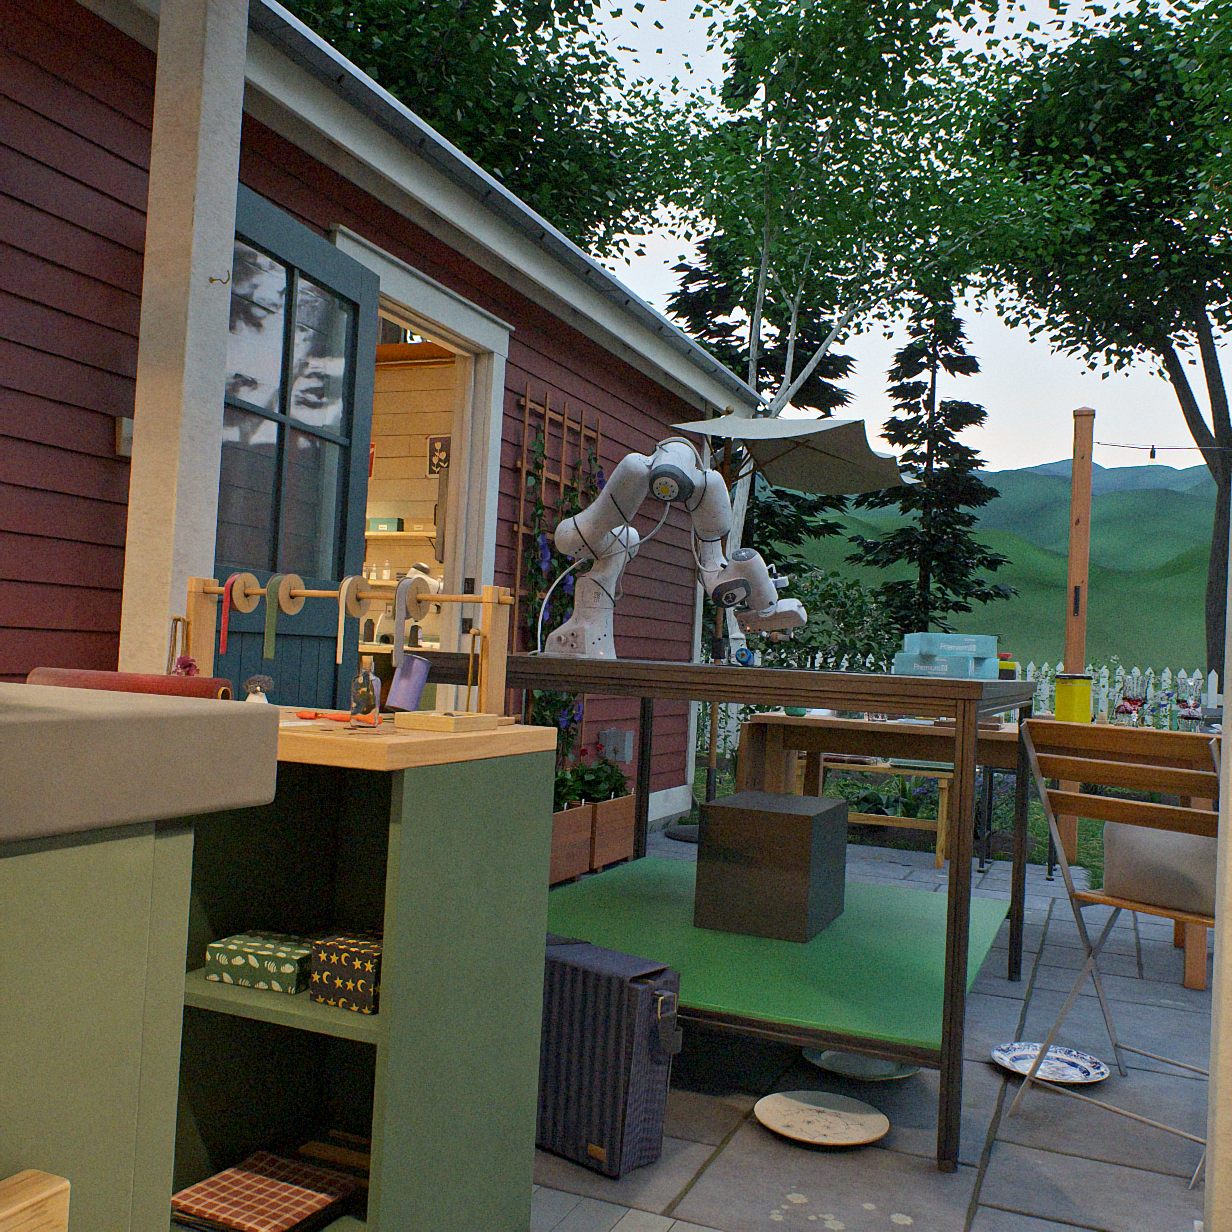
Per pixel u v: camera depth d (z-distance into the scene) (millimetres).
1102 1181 2156
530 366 4720
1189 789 2265
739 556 3241
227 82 2340
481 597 1881
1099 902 2531
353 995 1554
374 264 3682
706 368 6002
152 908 336
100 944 317
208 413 2325
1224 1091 1526
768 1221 1935
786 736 4071
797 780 5802
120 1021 324
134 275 2821
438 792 1545
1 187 2477
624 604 5723
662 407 6104
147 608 2265
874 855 5772
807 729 4044
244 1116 1817
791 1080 2597
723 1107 2417
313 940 1712
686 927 3011
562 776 4767
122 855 323
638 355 5746
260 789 365
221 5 2316
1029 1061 2787
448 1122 1601
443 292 4059
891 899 3516
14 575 2542
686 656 6578
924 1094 2553
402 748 1463
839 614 6674
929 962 2780
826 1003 2398
